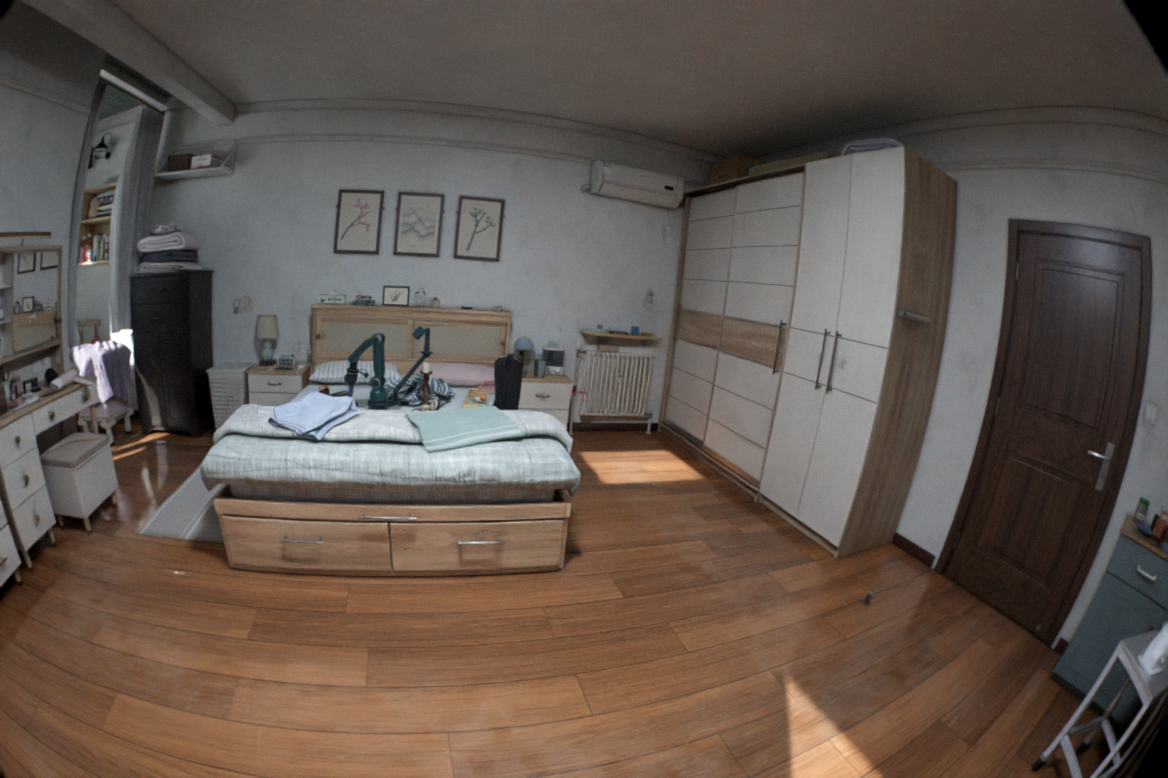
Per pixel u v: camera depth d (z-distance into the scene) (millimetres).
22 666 575
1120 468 1030
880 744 1064
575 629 1738
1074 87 848
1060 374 1441
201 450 2807
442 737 1149
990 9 818
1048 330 1506
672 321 4307
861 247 2183
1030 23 712
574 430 4324
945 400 2192
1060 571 1306
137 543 1617
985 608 1693
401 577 1928
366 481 1729
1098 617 855
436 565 1939
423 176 3426
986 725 968
